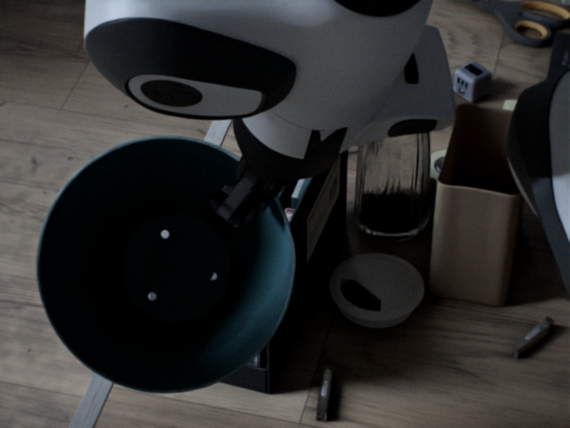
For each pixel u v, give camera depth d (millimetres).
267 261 1076
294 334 1387
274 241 1060
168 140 1015
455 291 1426
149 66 720
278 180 942
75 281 1069
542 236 1503
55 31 3204
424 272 1464
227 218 926
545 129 773
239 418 1323
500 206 1337
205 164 1060
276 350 1327
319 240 1407
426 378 1358
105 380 1359
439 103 851
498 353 1381
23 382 2436
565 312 1421
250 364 1333
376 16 698
